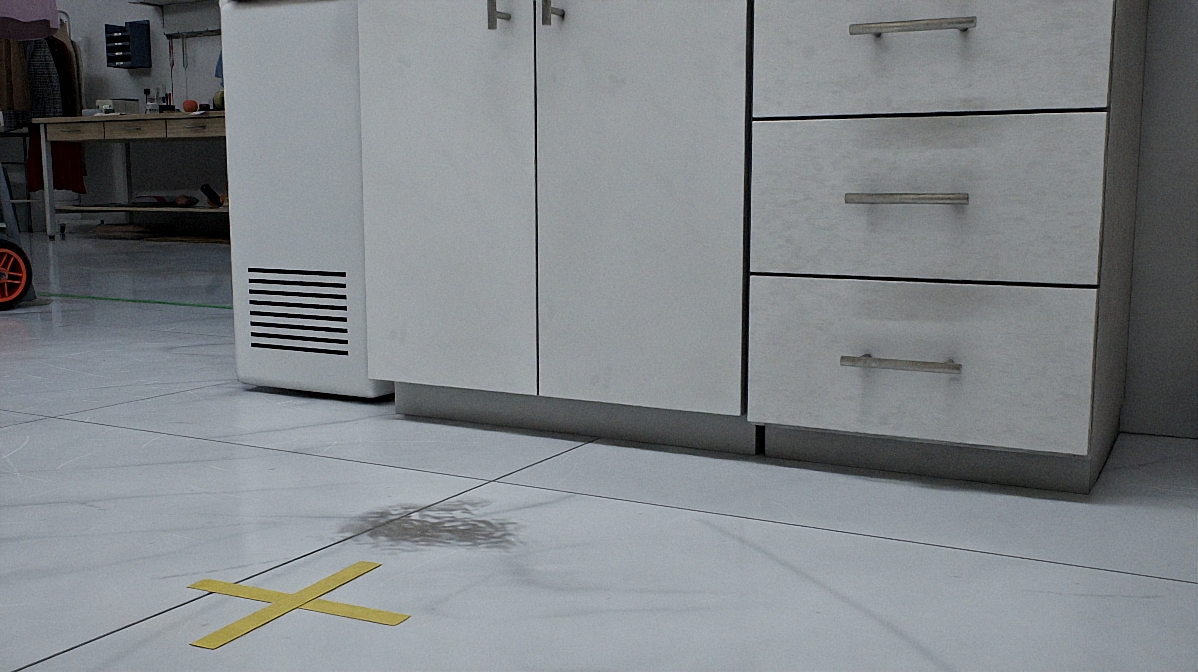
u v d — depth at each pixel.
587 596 1.007
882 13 1.319
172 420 1.751
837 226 1.373
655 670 0.854
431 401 1.766
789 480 1.397
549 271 1.570
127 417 1.774
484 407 1.721
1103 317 1.306
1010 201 1.277
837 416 1.401
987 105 1.277
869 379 1.377
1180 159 1.585
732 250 1.440
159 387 2.033
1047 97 1.247
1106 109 1.238
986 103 1.277
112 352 2.451
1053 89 1.243
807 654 0.883
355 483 1.385
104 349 2.495
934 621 0.949
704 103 1.435
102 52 7.967
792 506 1.285
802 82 1.373
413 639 0.913
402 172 1.668
